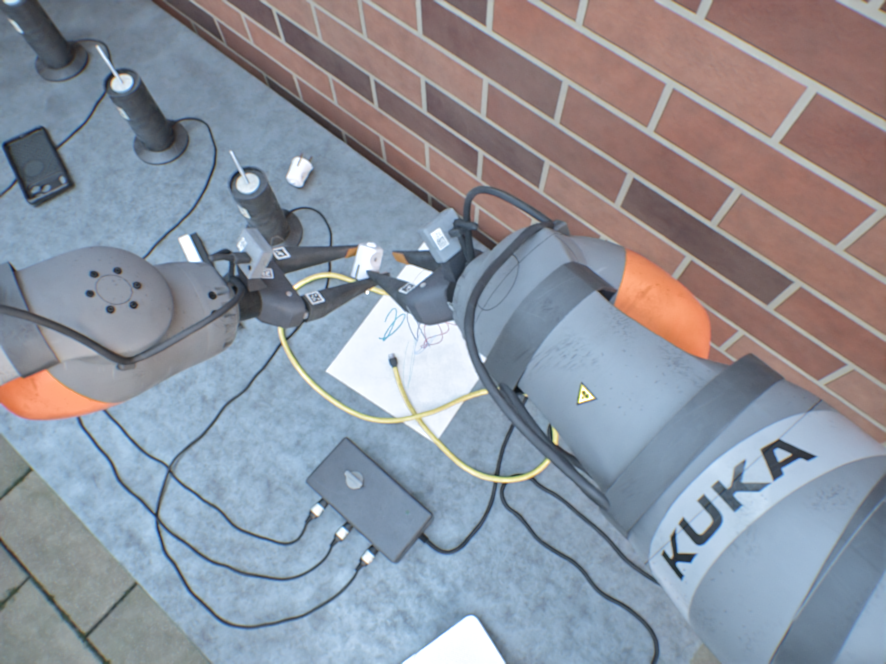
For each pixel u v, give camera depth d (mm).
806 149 581
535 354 391
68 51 1232
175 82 1240
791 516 282
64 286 488
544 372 386
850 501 278
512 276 425
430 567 912
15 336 460
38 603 1641
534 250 427
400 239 1108
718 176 678
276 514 941
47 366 475
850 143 548
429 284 621
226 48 1348
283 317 680
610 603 892
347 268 1088
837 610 262
